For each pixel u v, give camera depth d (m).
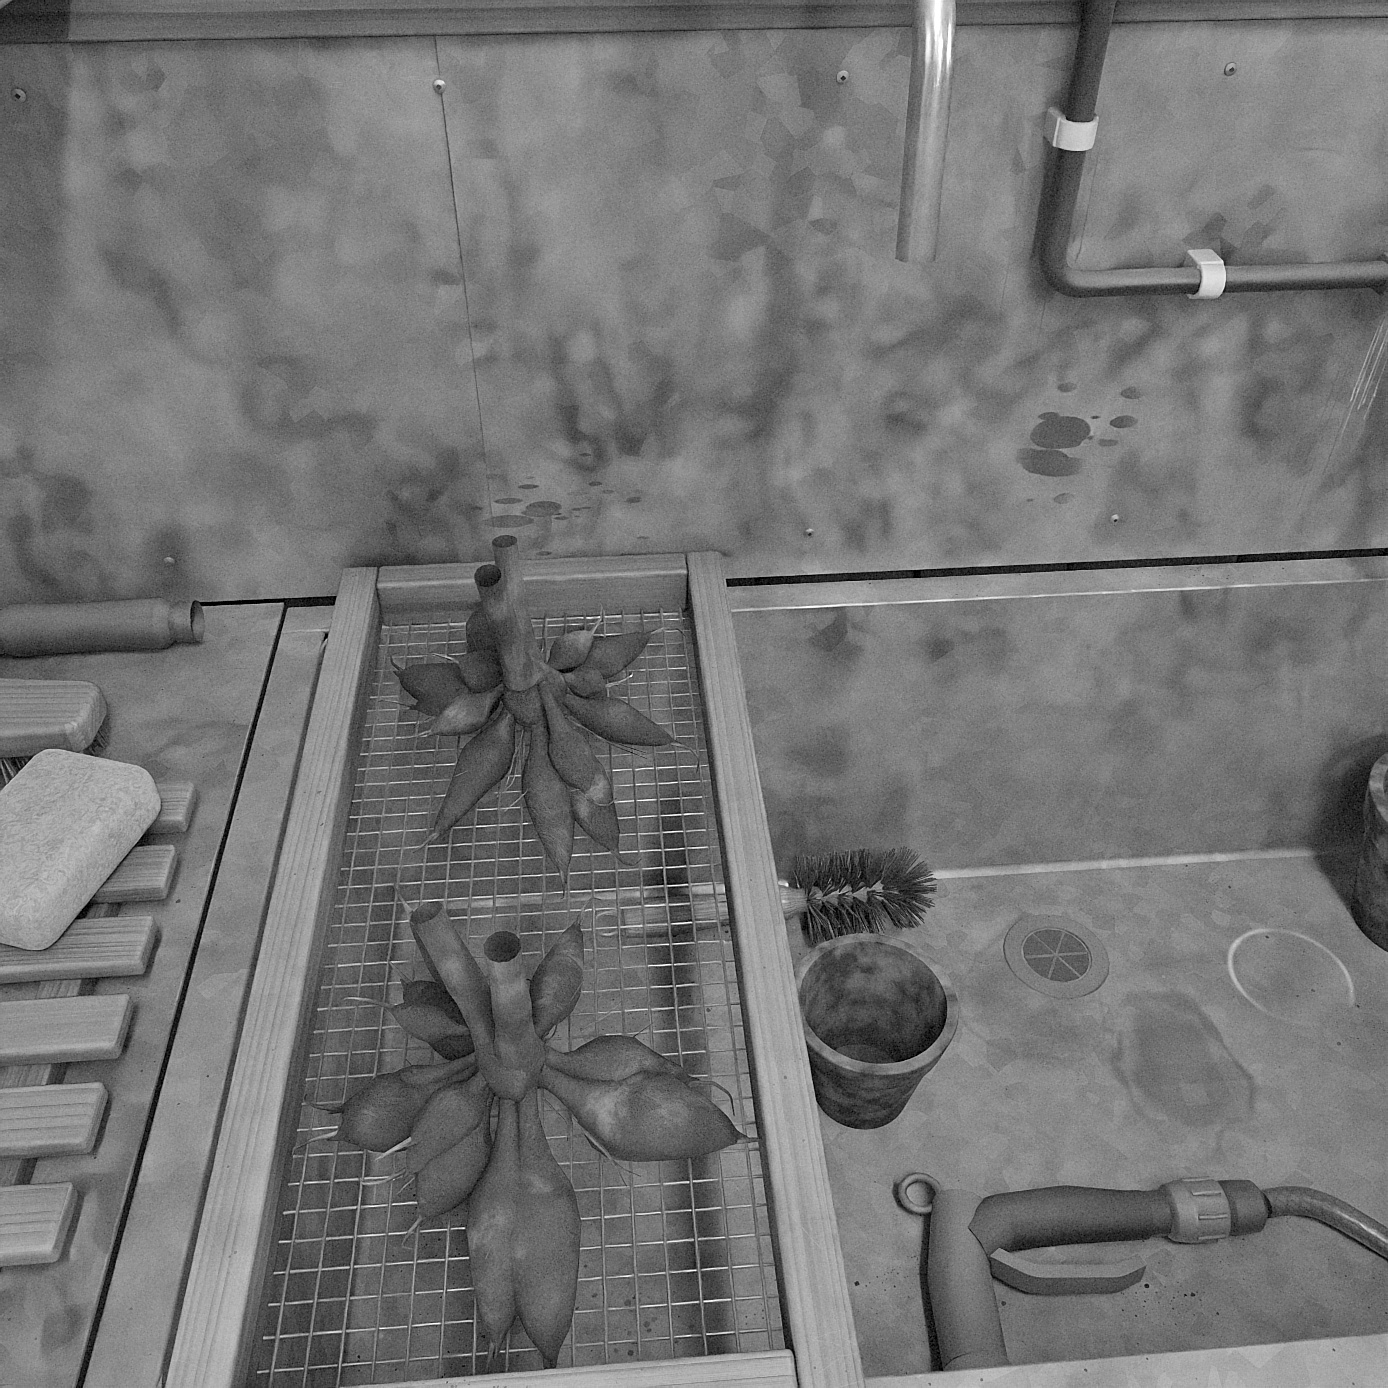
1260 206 0.734
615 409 0.785
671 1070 0.566
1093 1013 0.935
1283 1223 0.815
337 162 0.678
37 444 0.769
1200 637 0.906
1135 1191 0.800
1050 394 0.803
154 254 0.701
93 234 0.692
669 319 0.749
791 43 0.657
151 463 0.784
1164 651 0.911
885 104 0.680
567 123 0.673
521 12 0.629
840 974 0.869
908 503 0.847
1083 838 1.026
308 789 0.680
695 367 0.771
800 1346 0.465
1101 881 1.031
